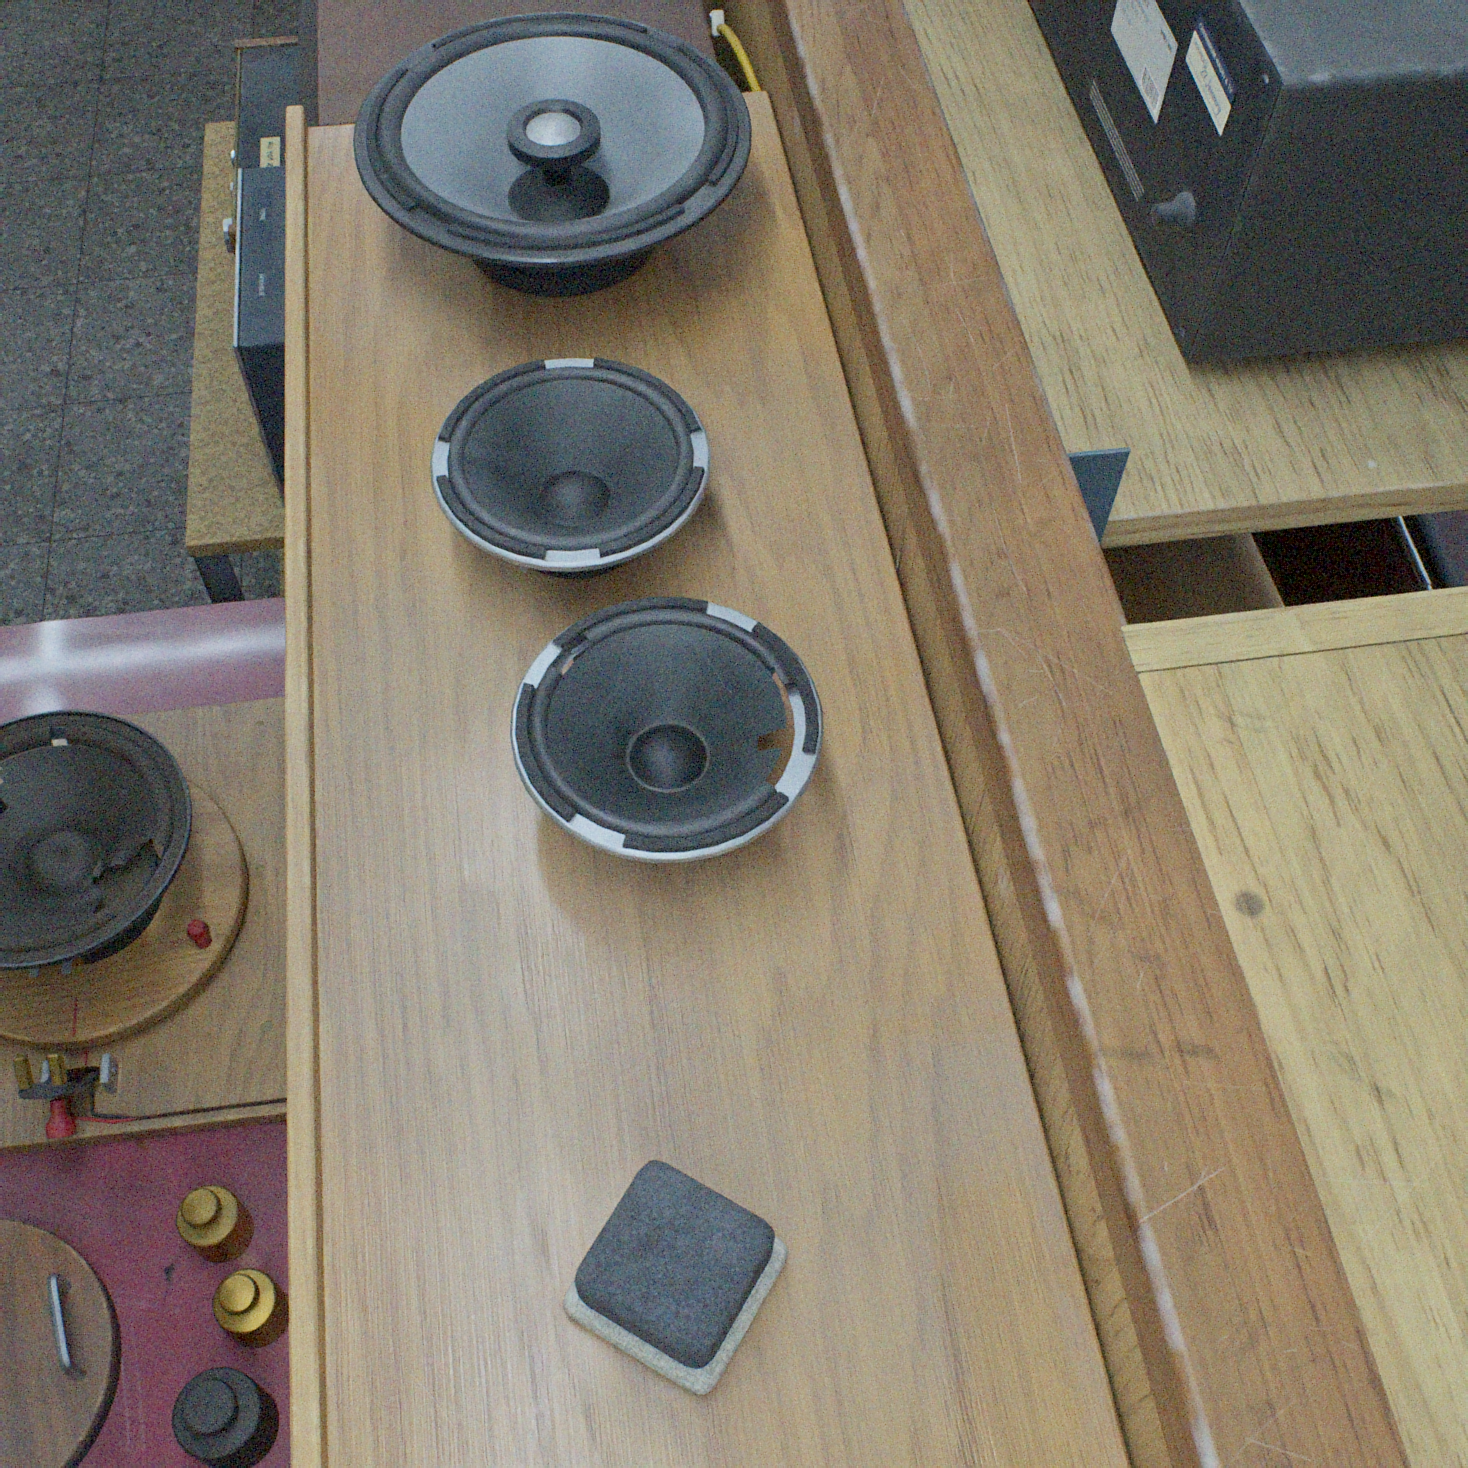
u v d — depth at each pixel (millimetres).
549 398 606
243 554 2496
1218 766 471
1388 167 546
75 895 1115
